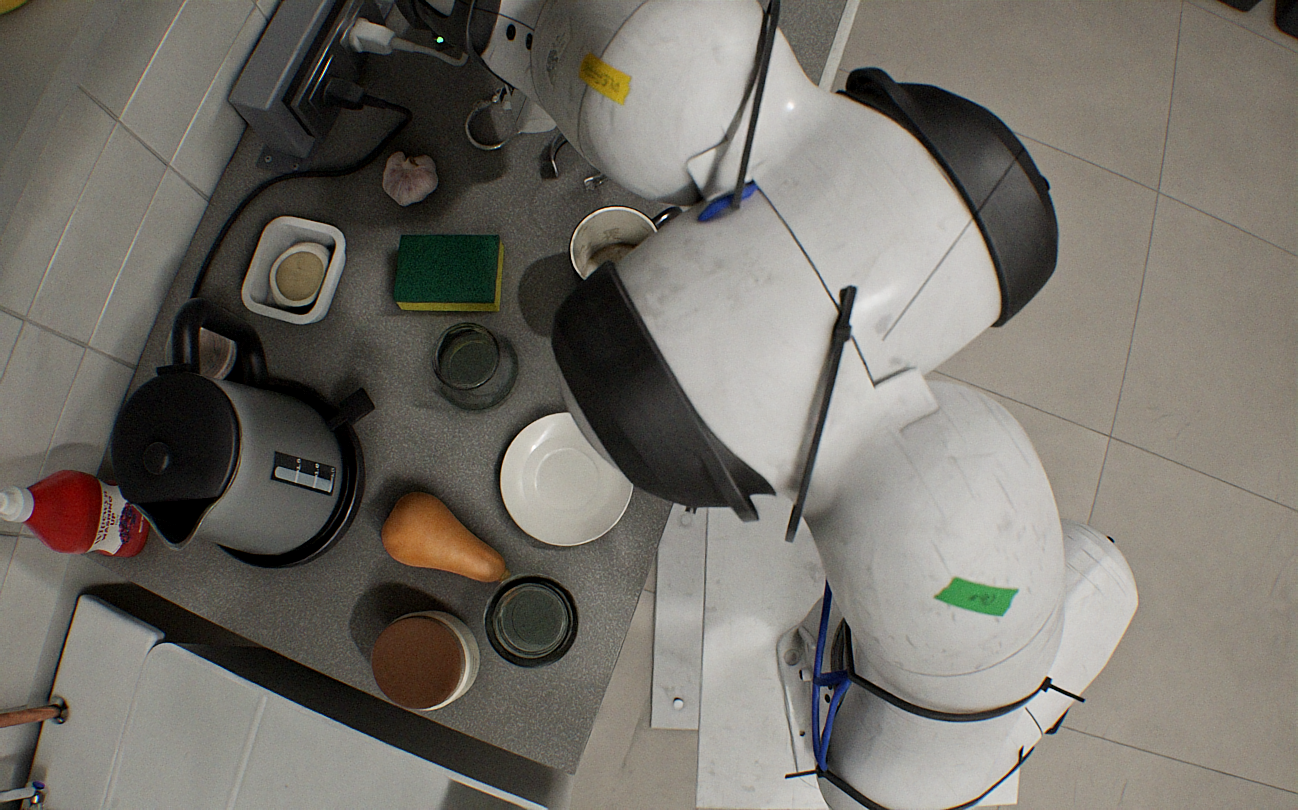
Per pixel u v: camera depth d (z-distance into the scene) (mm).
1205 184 1842
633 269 347
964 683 392
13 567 767
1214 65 1897
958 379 1774
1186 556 1701
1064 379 1770
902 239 318
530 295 882
